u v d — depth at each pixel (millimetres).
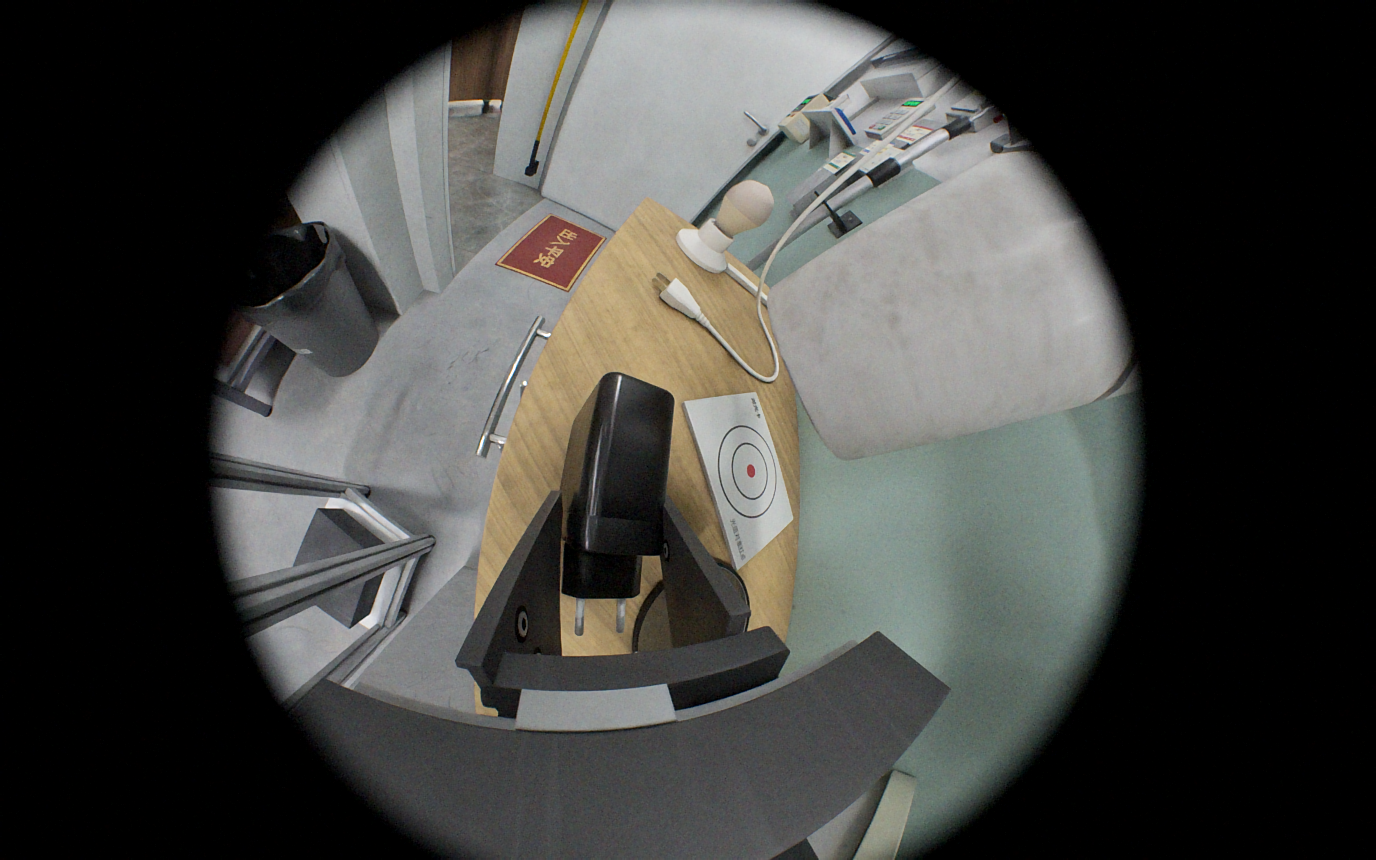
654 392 99
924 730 70
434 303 570
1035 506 68
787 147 512
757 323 310
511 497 116
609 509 79
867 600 174
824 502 253
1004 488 94
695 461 195
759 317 305
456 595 355
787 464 275
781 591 232
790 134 415
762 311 332
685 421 197
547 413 137
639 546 82
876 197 217
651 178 821
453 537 550
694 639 54
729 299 283
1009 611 64
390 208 205
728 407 223
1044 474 65
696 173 774
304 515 226
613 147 652
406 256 364
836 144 269
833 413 67
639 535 83
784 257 412
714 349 239
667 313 211
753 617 201
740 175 830
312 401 270
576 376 152
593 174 791
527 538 56
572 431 130
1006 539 84
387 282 347
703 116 490
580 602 84
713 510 196
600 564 87
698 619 53
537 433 131
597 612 129
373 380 427
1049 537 53
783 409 295
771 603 219
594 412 88
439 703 105
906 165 145
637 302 193
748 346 279
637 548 82
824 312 56
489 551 103
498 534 108
